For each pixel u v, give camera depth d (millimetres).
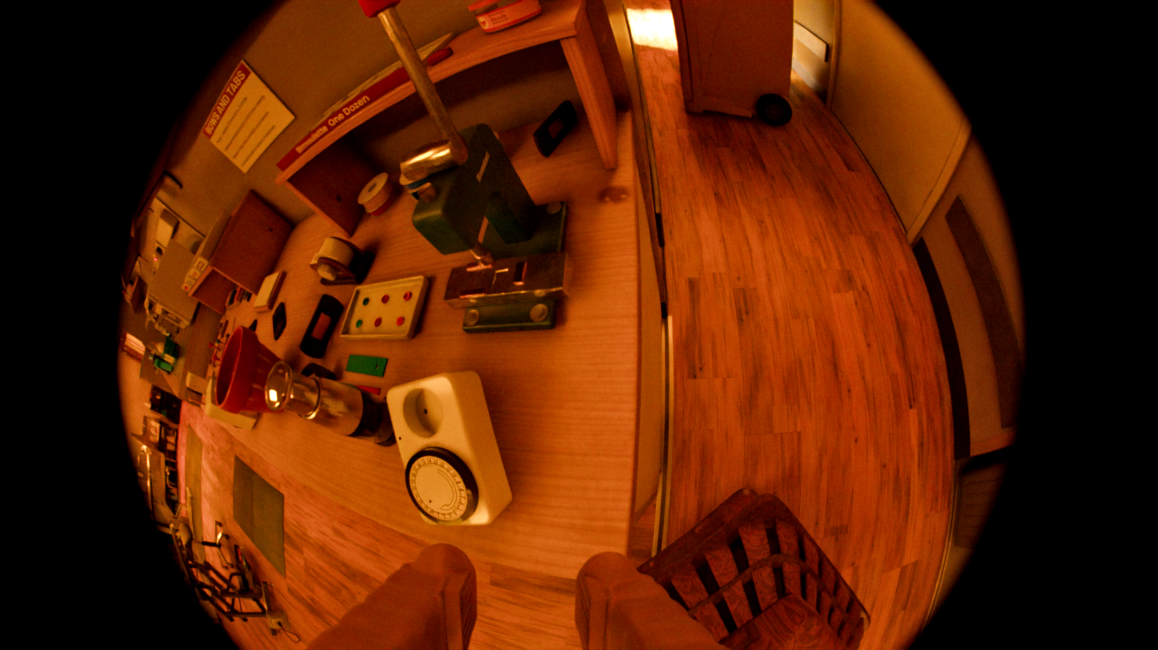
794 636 221
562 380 301
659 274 891
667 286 1162
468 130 246
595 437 274
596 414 281
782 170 1198
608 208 359
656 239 753
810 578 395
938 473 581
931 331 756
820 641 199
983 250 405
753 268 1088
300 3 166
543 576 914
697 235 1201
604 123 319
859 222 1003
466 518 226
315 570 1136
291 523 1290
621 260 329
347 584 1065
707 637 60
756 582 424
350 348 408
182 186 402
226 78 213
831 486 755
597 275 331
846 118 1120
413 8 257
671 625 70
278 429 414
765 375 952
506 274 323
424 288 387
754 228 1141
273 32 190
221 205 552
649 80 1719
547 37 217
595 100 290
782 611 285
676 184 1320
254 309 590
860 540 642
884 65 575
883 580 534
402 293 404
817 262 1016
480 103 442
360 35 276
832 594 364
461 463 232
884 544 593
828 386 868
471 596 108
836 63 939
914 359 763
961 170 414
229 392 302
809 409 867
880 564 568
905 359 780
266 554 1264
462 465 231
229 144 369
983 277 429
